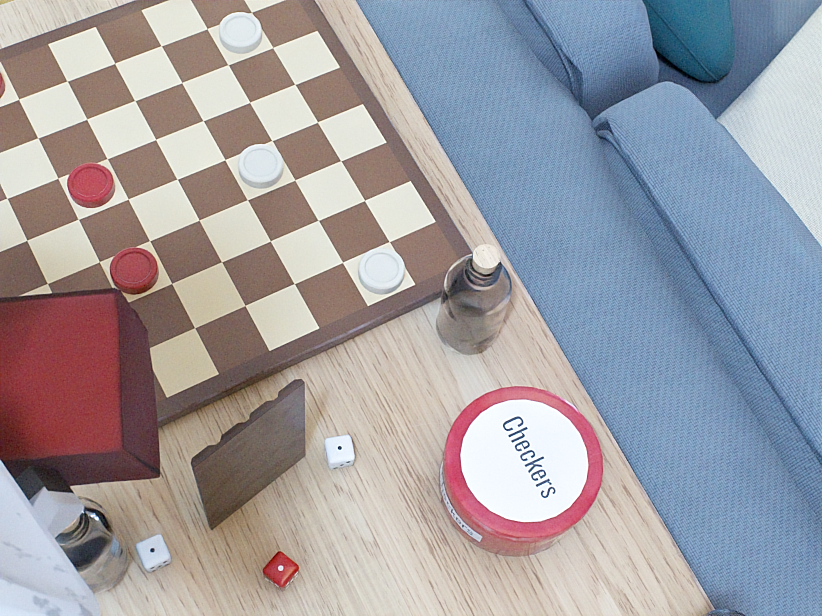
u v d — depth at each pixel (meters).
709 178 0.916
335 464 0.710
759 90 1.332
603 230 0.941
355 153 0.798
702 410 0.884
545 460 0.679
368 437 0.730
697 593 0.705
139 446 0.365
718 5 1.339
